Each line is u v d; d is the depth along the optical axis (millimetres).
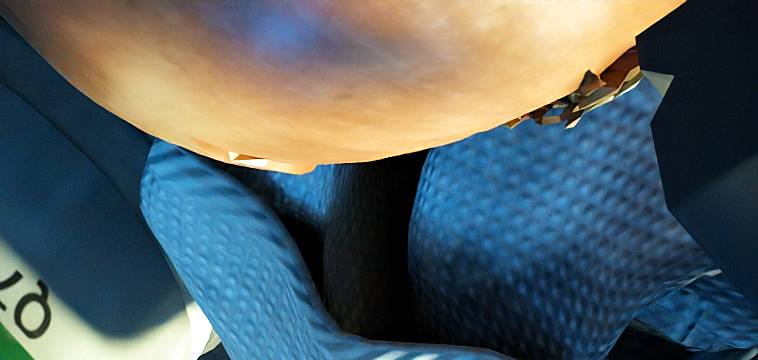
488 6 138
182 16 139
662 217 193
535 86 149
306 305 212
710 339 201
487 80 145
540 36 142
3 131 256
